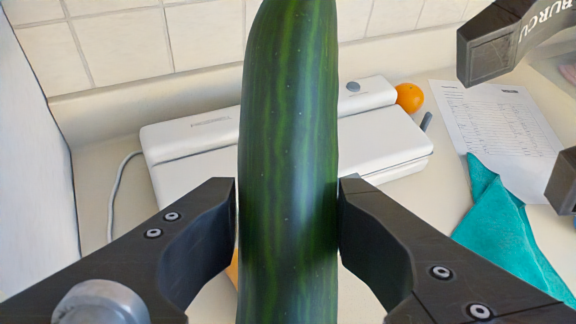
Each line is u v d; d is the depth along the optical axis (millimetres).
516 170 620
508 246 504
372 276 121
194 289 117
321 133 136
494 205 553
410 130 565
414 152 542
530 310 78
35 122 437
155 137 492
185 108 606
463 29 146
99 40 487
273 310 121
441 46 754
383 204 124
